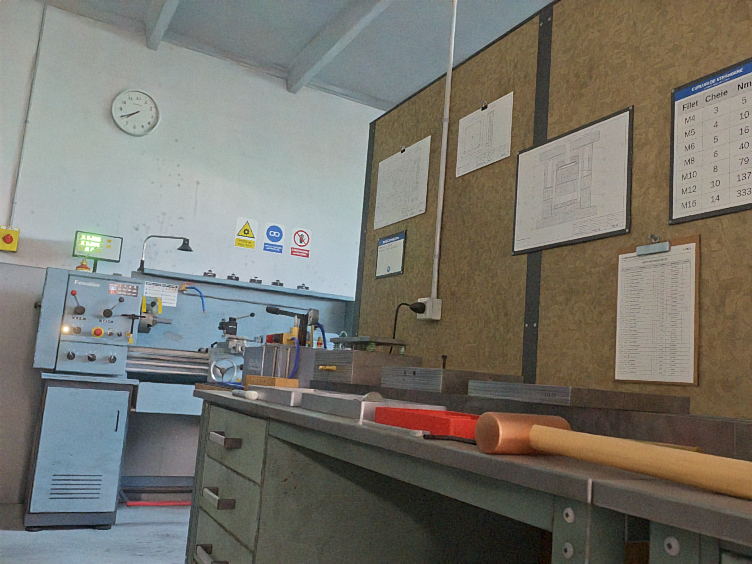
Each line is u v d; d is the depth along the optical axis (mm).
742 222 1368
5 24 4066
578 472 584
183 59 4541
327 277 4880
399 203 2703
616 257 1654
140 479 3953
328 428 1018
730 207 1390
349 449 1013
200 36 4495
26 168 4050
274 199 4748
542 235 1901
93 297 3599
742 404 1316
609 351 1634
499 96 2192
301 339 2340
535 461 648
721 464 509
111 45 4336
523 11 3805
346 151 5040
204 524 1675
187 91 4534
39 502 3308
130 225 4292
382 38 4264
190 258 4446
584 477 555
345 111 5065
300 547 1356
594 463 675
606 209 1697
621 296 1612
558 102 1927
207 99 4592
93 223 4193
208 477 1701
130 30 4393
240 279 4587
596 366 1664
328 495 1393
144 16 4316
